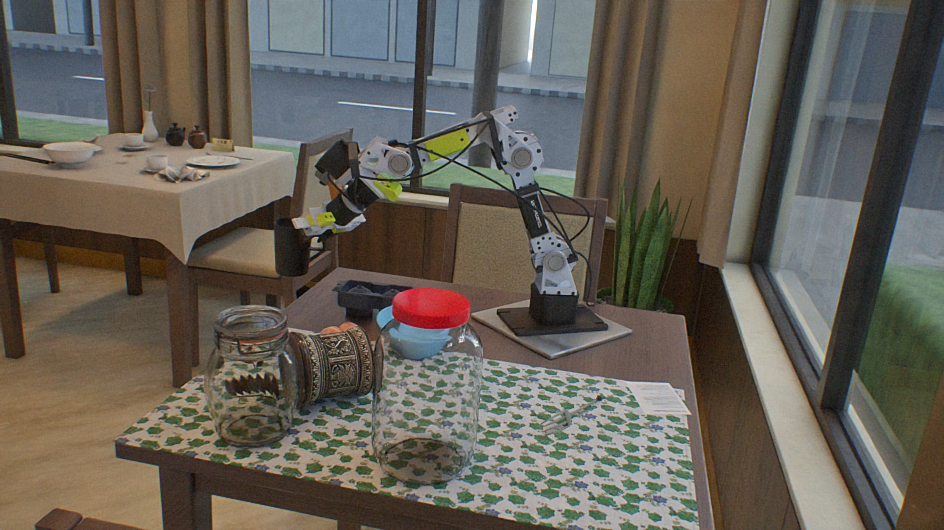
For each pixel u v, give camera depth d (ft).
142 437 3.577
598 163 10.093
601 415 4.090
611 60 9.677
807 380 5.883
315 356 3.798
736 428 6.738
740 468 6.334
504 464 3.575
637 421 4.055
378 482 3.369
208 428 3.692
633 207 9.703
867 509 4.304
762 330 7.058
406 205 11.164
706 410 8.644
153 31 11.079
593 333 5.098
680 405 4.259
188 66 11.278
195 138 10.319
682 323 5.472
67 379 8.992
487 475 3.479
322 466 3.455
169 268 8.510
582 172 10.317
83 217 8.355
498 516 3.198
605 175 10.254
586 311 5.390
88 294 11.533
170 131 10.382
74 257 12.709
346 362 3.878
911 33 4.639
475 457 3.614
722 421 7.501
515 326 5.035
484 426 3.894
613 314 5.547
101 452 7.624
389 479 3.396
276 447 3.576
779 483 5.018
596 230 6.683
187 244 8.216
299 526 6.758
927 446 2.291
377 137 4.833
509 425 3.921
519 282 6.860
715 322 8.866
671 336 5.225
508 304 5.504
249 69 10.975
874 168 4.967
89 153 8.732
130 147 9.865
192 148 10.406
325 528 6.757
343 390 3.928
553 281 5.015
